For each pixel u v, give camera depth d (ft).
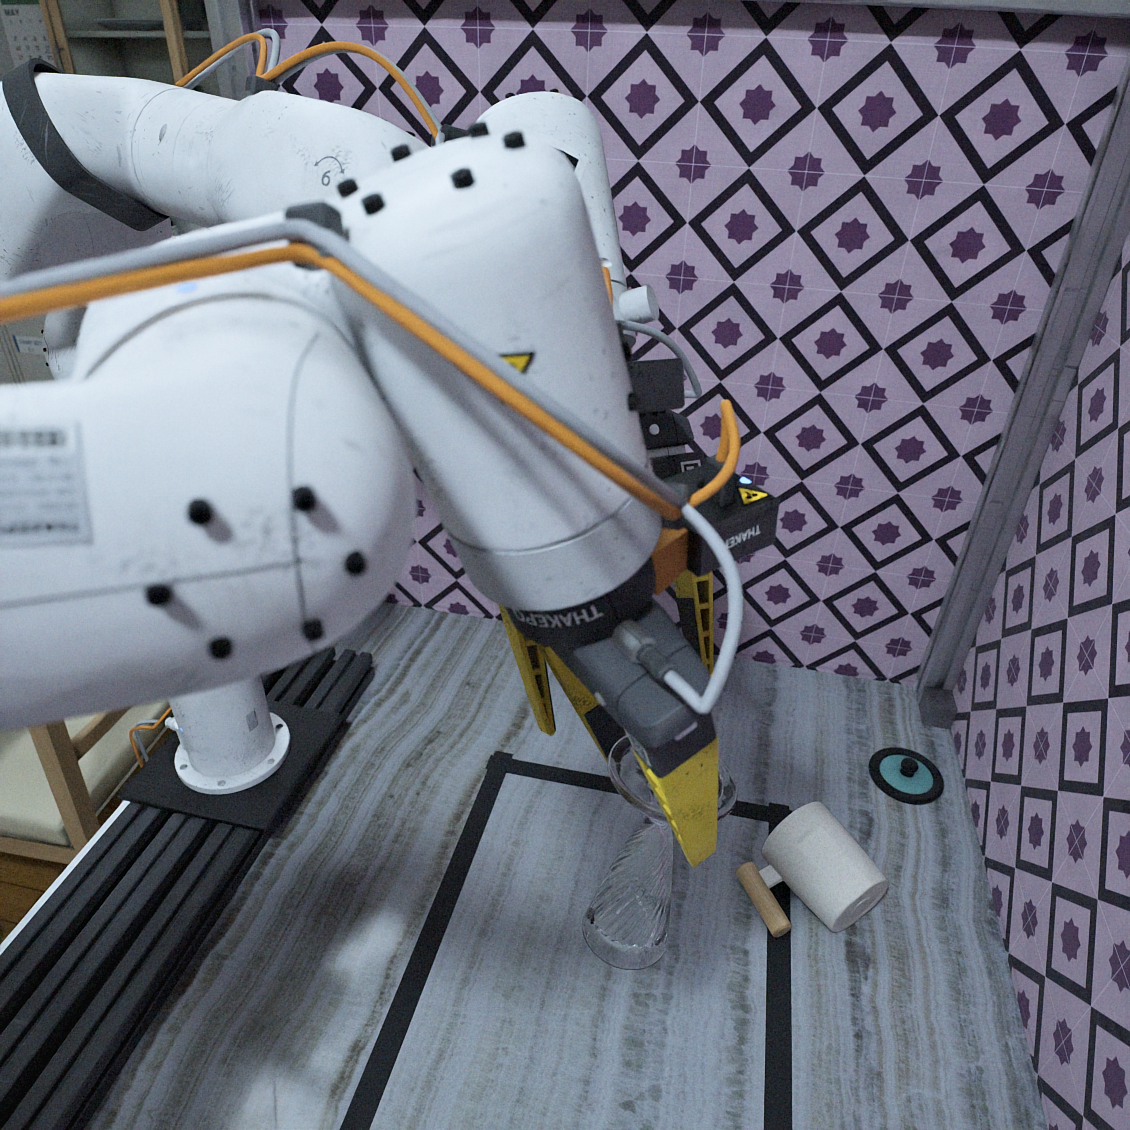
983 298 2.709
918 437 3.018
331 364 0.547
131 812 2.746
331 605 0.545
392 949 2.499
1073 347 2.610
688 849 1.220
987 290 2.693
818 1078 2.209
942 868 2.809
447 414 0.702
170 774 2.872
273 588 0.511
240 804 2.771
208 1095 2.121
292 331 0.558
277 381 0.490
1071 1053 2.054
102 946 2.331
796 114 2.540
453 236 0.601
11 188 1.594
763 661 3.744
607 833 2.902
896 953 2.533
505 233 0.609
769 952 2.527
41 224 1.654
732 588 0.842
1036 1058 2.232
